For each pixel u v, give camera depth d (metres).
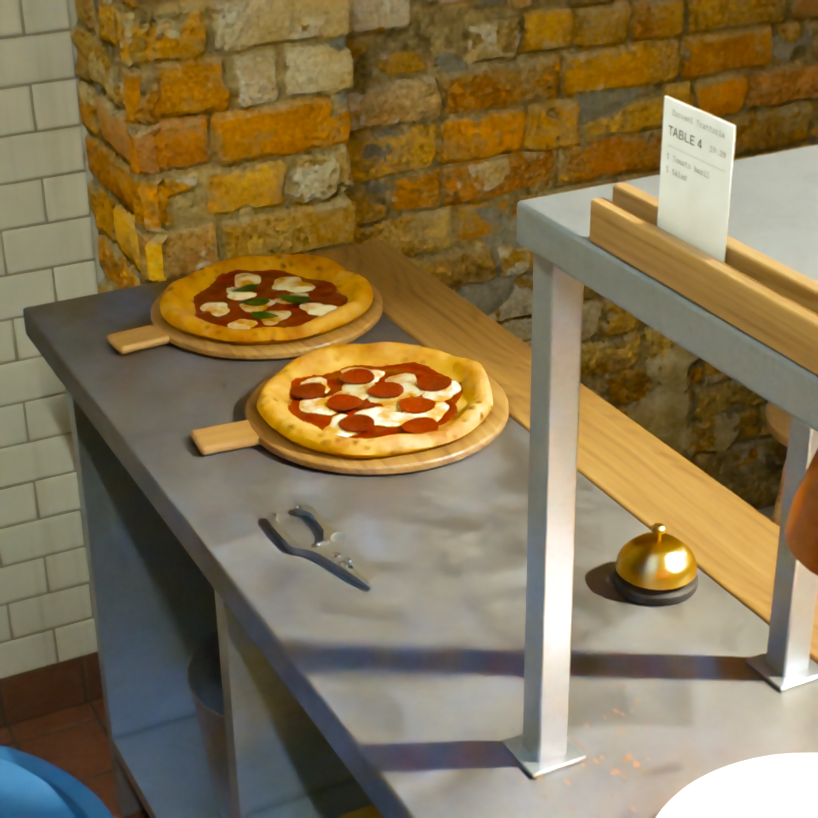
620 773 1.466
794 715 1.538
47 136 2.646
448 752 1.495
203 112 2.450
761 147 3.337
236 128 2.468
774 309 1.009
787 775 1.441
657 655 1.624
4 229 2.678
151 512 2.616
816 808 1.411
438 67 2.943
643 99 3.172
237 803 2.044
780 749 1.494
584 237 1.194
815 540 1.158
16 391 2.801
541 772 1.462
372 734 1.519
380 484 1.932
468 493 1.911
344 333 2.279
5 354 2.765
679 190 1.097
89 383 2.180
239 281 2.430
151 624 2.703
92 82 2.582
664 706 1.552
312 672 1.605
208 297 2.384
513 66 3.001
